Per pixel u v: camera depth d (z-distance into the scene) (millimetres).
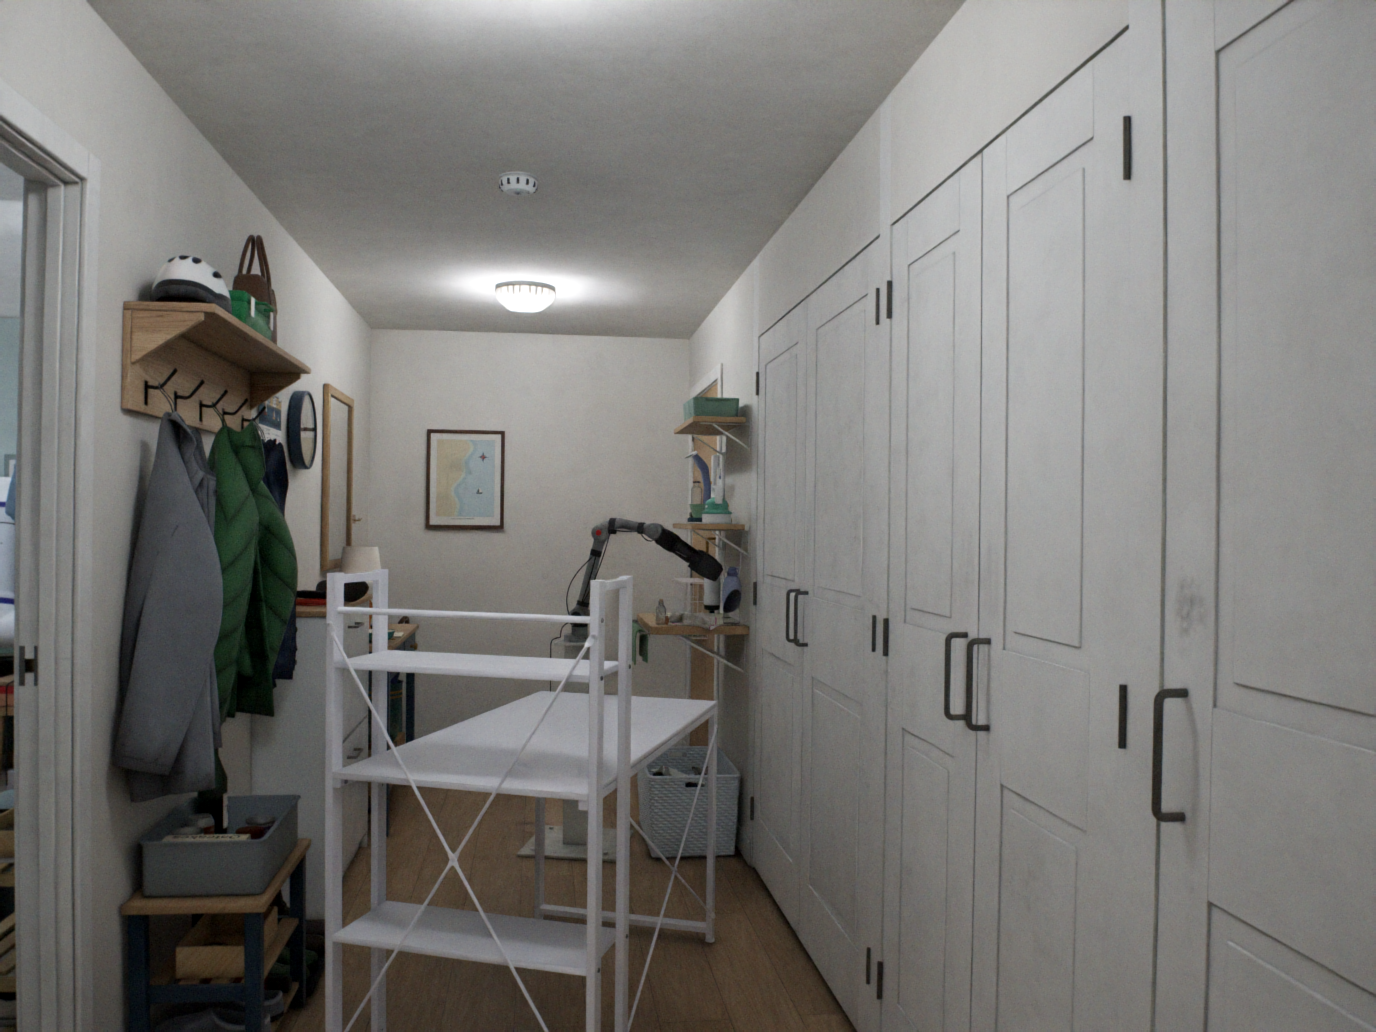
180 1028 2397
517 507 5790
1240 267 1233
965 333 2053
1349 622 1056
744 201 3372
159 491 2340
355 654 3900
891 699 2460
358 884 3754
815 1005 2850
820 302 3137
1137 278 1444
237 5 2086
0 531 4373
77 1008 2064
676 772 4302
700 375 5484
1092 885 1547
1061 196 1672
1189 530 1328
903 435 2402
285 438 3810
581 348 5839
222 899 2351
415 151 2937
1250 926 1202
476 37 2233
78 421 2067
